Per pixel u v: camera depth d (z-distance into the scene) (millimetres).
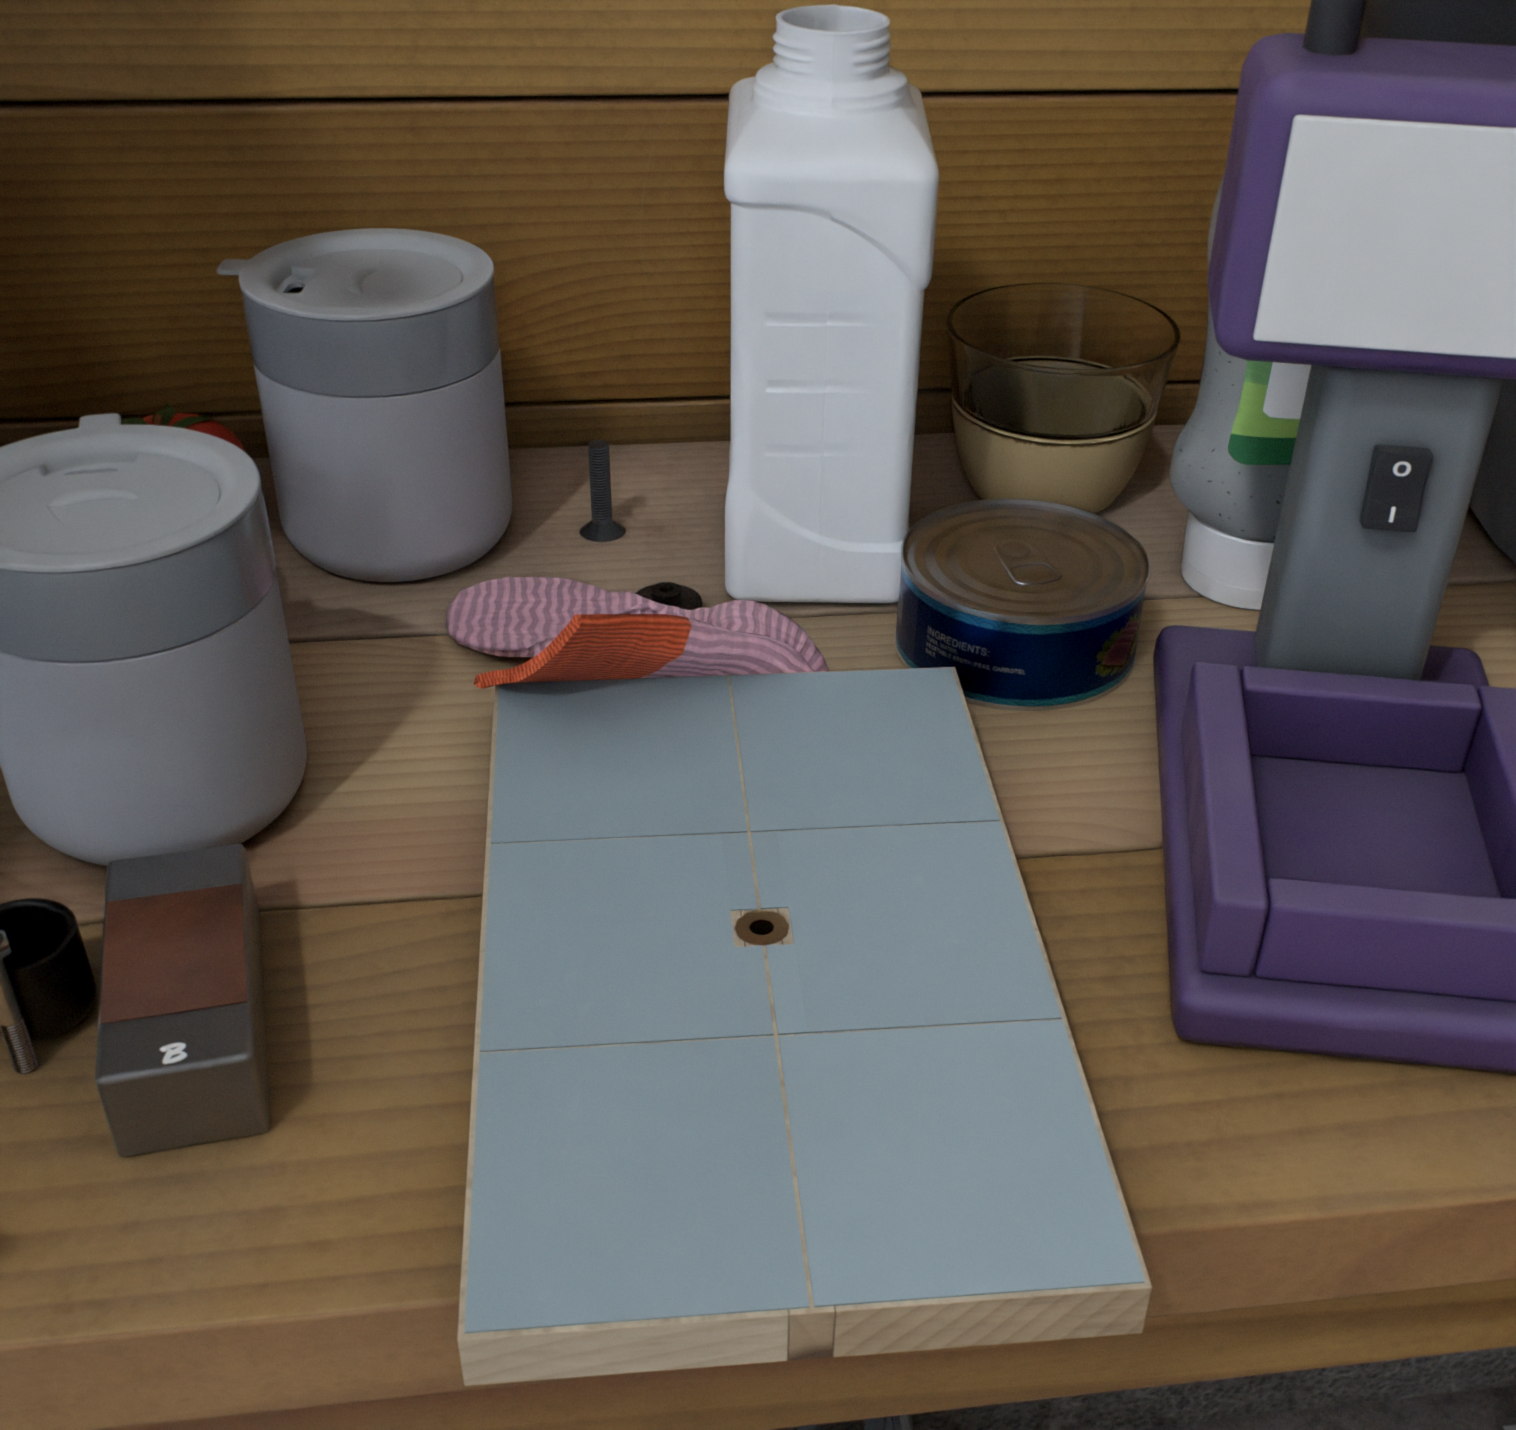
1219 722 546
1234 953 488
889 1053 468
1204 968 492
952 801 557
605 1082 457
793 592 675
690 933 503
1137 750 614
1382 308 499
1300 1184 460
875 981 490
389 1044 490
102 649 489
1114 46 730
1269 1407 1410
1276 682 565
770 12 702
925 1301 406
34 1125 463
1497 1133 476
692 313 771
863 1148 441
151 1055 444
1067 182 760
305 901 538
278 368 633
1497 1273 479
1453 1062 490
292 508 671
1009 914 514
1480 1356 1410
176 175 706
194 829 533
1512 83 469
